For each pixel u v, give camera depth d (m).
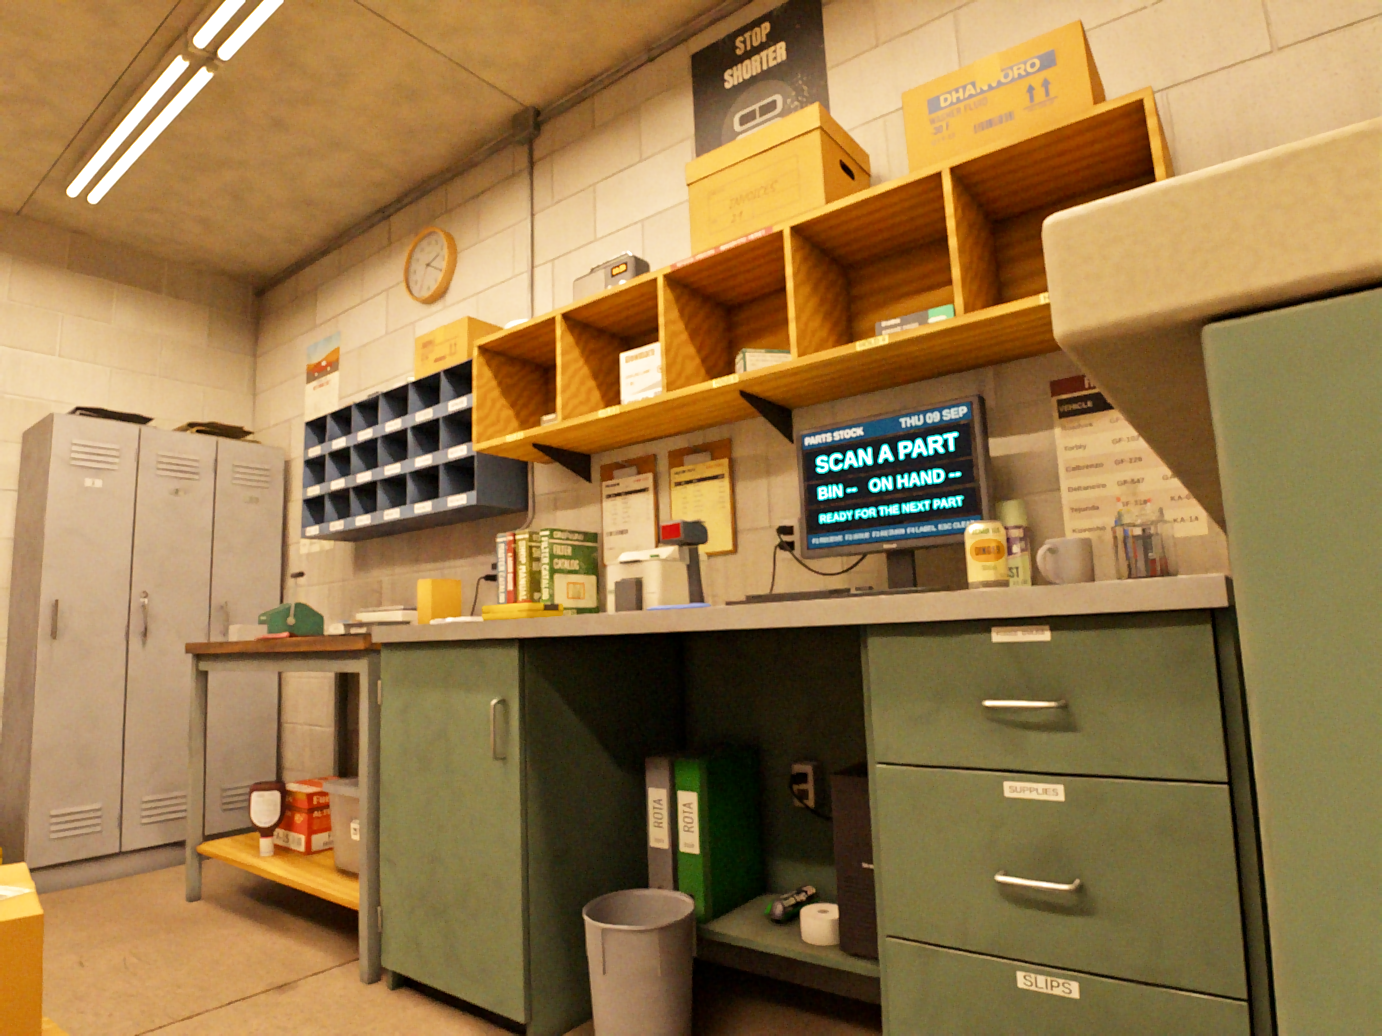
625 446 2.432
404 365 3.222
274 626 2.952
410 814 1.949
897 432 1.701
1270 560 0.158
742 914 1.836
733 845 1.899
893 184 1.641
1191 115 1.580
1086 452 1.650
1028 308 1.460
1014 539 1.623
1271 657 0.156
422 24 2.393
